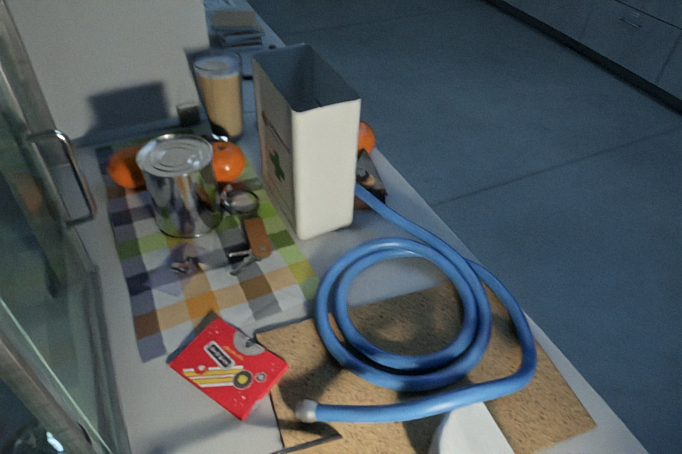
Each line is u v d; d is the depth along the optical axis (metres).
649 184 2.412
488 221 2.163
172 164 0.673
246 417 0.541
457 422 0.477
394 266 0.711
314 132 0.617
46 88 0.798
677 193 2.371
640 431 1.495
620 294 1.892
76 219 0.576
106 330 0.605
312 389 0.563
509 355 0.607
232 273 0.675
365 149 0.872
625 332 1.763
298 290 0.670
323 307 0.627
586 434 0.542
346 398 0.557
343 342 0.609
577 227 2.160
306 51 0.736
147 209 0.774
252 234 0.728
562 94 3.040
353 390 0.564
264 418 0.541
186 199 0.681
